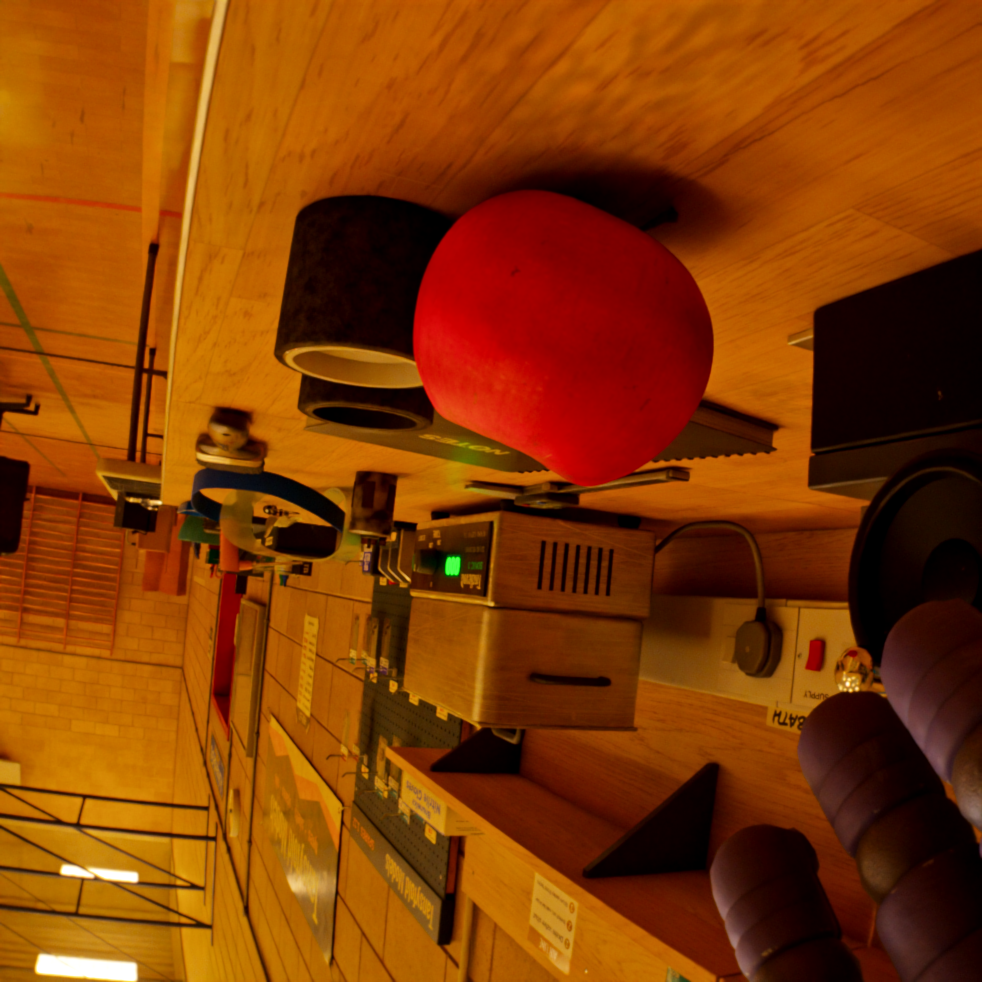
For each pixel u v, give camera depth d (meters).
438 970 1.668
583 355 0.175
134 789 14.431
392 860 1.948
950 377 0.199
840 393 0.237
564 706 0.825
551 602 0.828
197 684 10.243
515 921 1.329
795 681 0.760
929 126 0.146
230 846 5.394
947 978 0.077
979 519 0.173
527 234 0.177
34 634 14.041
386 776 2.081
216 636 8.042
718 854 0.117
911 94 0.137
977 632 0.088
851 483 0.229
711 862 0.905
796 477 0.553
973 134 0.145
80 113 1.774
